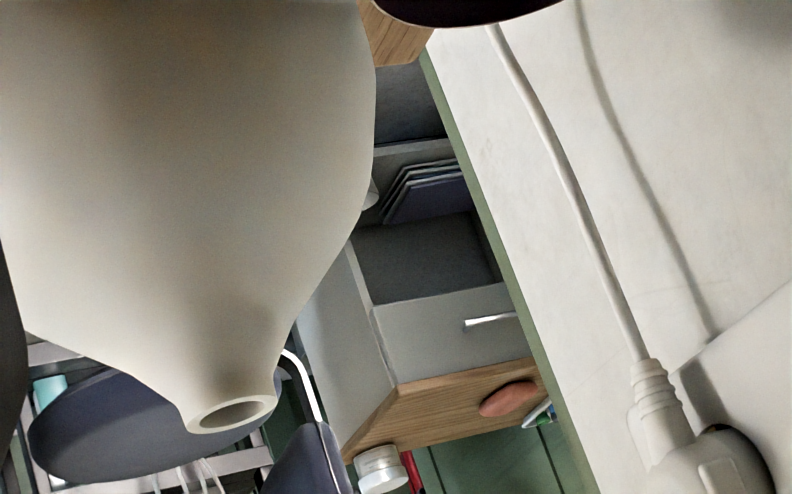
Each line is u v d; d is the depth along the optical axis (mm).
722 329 450
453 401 2363
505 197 552
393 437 2443
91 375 1908
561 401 538
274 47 324
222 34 317
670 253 467
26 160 314
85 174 311
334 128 335
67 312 331
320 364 2530
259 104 320
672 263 467
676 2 446
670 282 469
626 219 486
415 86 2485
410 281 2700
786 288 406
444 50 577
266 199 324
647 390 442
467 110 568
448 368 2309
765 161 421
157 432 1963
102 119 310
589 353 517
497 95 547
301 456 1894
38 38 311
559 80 509
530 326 550
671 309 471
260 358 335
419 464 3349
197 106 313
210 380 330
